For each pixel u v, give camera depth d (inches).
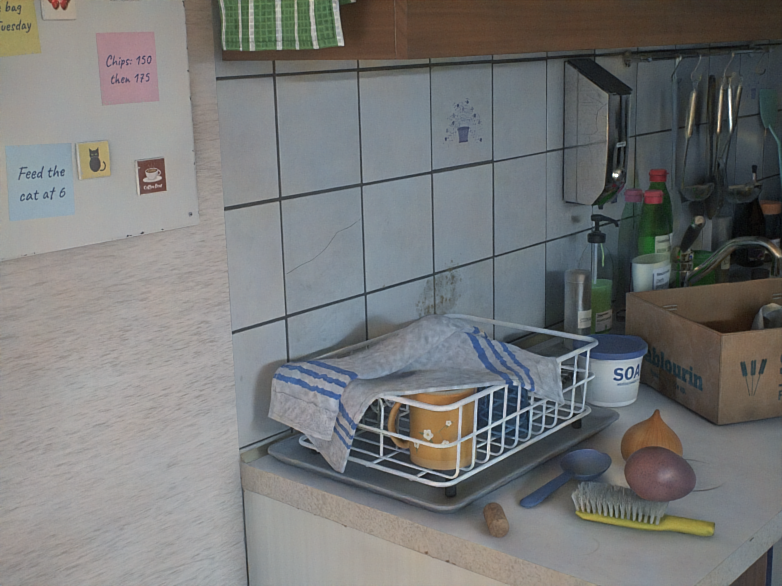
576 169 74.38
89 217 46.41
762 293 69.48
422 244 64.48
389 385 50.97
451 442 50.62
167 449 51.76
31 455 46.17
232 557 55.94
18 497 45.96
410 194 63.04
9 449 45.34
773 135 102.51
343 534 51.34
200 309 52.18
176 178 49.64
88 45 45.29
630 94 73.04
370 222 60.71
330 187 57.90
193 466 53.13
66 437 47.38
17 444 45.59
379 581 50.34
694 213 91.80
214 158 51.63
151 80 47.87
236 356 54.35
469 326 55.58
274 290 55.76
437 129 64.14
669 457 45.92
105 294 47.95
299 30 44.17
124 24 46.48
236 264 53.56
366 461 52.14
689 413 60.66
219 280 52.85
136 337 49.53
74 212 45.79
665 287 76.01
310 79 55.76
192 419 52.69
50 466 46.96
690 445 56.04
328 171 57.63
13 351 44.89
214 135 51.45
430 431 50.59
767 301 69.72
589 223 78.85
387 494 50.25
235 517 55.73
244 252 53.86
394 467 53.82
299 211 56.40
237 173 52.85
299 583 54.18
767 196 103.33
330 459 52.73
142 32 47.19
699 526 45.77
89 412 48.12
